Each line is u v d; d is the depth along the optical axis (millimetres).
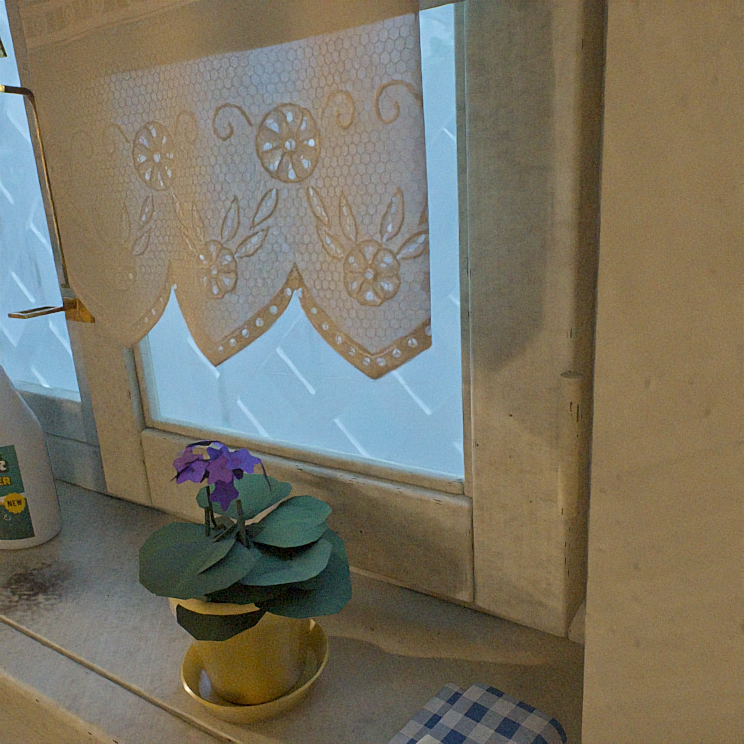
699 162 175
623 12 175
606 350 201
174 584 336
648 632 219
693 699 216
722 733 214
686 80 172
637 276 191
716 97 169
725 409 188
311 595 354
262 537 384
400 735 351
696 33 168
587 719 241
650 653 220
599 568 222
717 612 205
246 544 375
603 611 225
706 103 171
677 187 179
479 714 352
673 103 174
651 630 218
